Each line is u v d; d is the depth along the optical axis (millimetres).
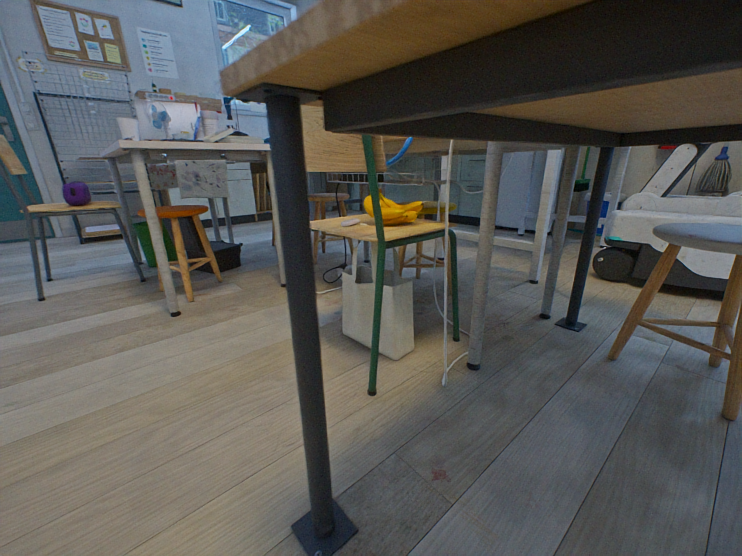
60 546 591
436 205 1574
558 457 742
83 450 790
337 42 218
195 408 916
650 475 698
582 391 952
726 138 883
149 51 3404
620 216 1683
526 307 1508
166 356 1174
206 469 731
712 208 1548
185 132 3560
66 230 3309
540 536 588
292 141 369
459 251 2486
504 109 509
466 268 2082
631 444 773
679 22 148
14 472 738
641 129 925
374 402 923
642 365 1067
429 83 251
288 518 626
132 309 1575
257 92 338
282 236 408
